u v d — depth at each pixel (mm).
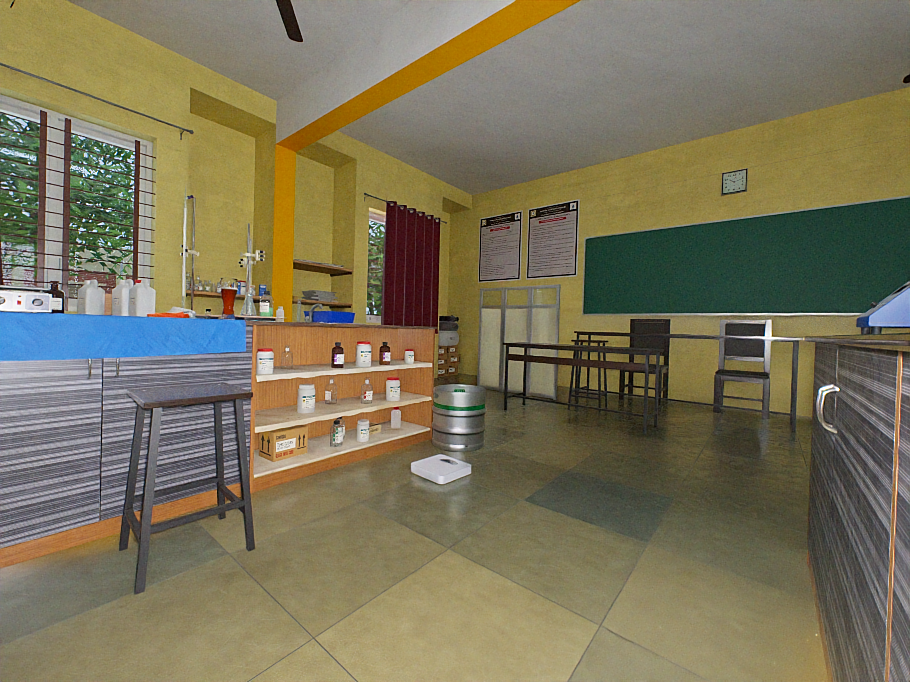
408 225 6098
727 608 1253
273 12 3216
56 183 3242
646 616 1207
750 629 1166
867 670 640
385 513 1824
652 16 3146
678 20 3179
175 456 1736
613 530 1728
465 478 2278
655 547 1600
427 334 3092
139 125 3537
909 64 3607
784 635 1146
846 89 3994
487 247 7217
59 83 3135
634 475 2405
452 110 4586
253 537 1501
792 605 1276
